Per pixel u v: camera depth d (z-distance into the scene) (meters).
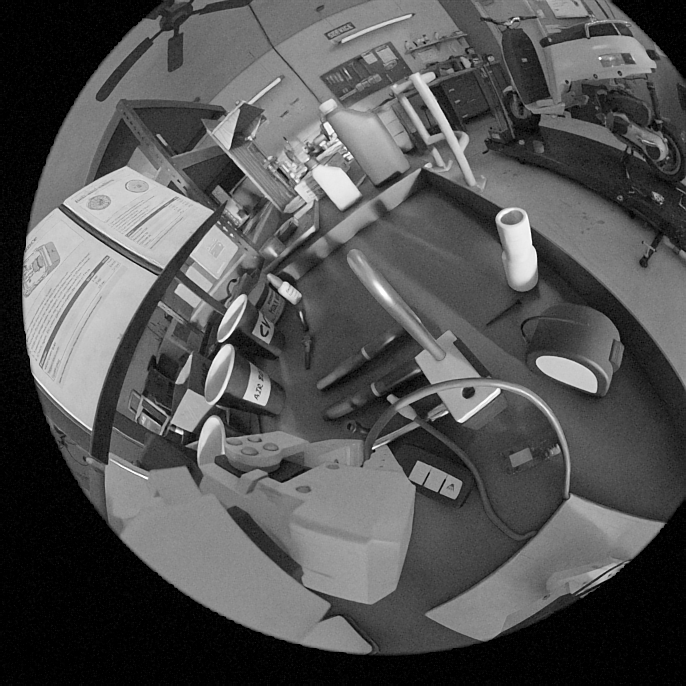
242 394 0.227
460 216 0.321
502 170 1.751
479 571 0.065
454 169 2.181
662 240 0.602
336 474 0.058
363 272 0.097
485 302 0.222
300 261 0.458
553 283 0.188
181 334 2.204
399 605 0.053
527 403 0.145
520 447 0.125
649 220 0.627
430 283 0.277
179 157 0.511
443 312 0.243
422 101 2.825
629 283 0.695
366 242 0.415
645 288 0.617
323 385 0.251
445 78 2.166
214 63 1.115
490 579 0.051
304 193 0.747
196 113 0.837
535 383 0.151
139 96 0.543
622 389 0.099
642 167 0.682
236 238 0.712
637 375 0.094
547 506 0.082
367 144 0.444
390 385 0.204
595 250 0.905
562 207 1.182
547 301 0.183
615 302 0.113
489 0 0.961
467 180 1.756
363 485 0.052
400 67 2.370
